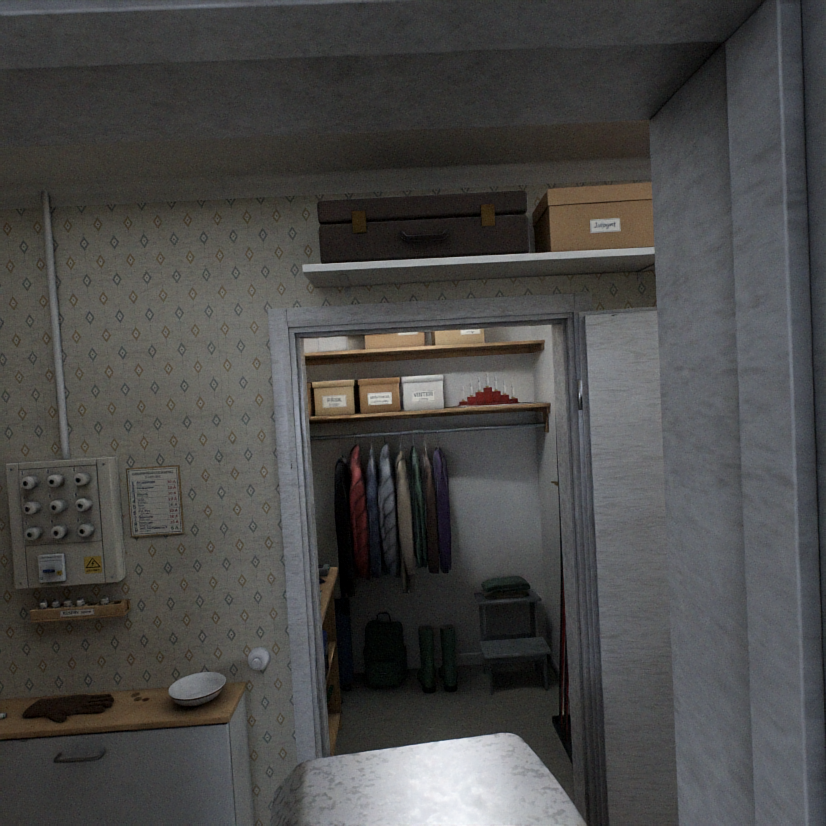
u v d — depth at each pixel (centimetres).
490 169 181.7
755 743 34.1
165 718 167.4
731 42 32.5
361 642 400.2
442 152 168.4
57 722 168.6
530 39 31.9
